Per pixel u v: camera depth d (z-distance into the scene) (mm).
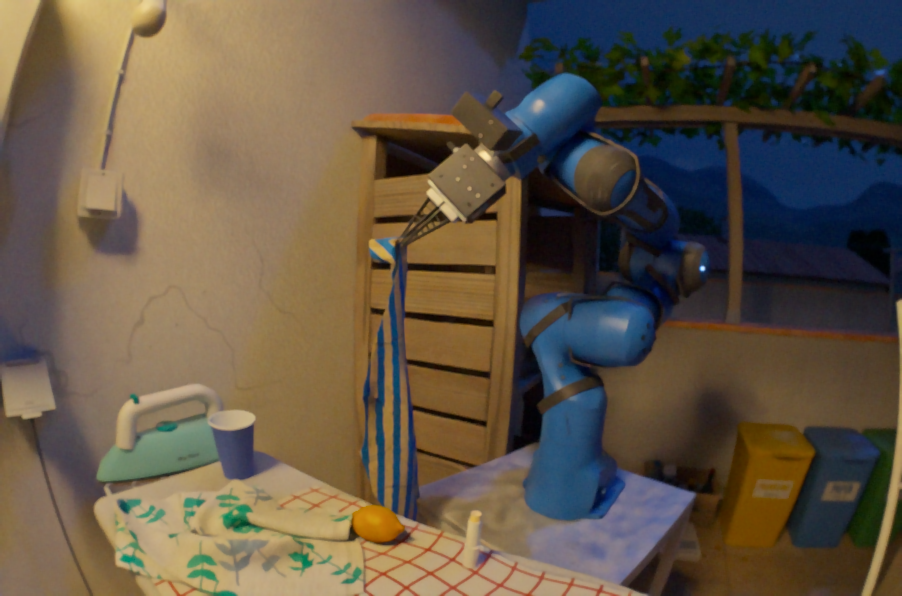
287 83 856
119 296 578
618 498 658
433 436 1022
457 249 966
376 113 1155
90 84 466
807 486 1182
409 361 1115
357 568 386
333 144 1018
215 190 738
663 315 683
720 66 1370
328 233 1036
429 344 1017
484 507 657
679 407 1870
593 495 603
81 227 504
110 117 516
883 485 882
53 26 368
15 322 407
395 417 554
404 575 385
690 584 1126
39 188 426
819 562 957
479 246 936
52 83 403
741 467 1378
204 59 656
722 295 4291
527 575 382
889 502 216
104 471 468
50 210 450
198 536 351
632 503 634
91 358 531
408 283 1041
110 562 506
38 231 435
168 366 670
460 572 393
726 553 1257
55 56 392
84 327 520
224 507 437
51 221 454
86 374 522
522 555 516
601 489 628
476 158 530
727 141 1713
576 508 605
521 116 500
